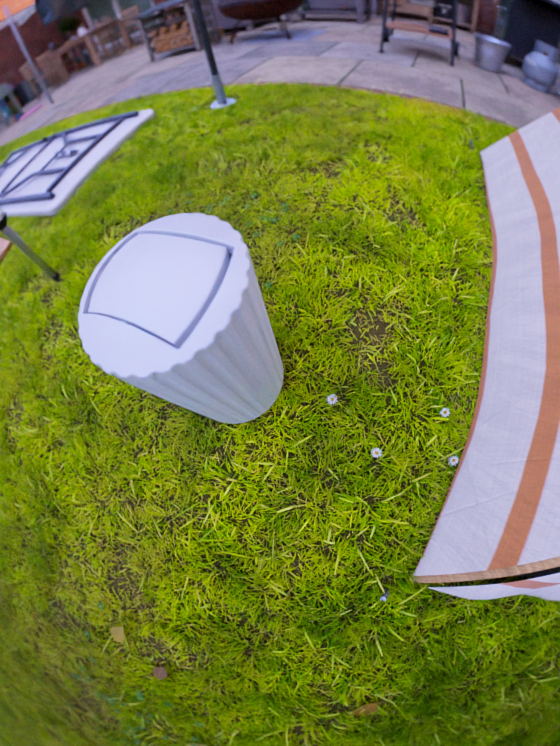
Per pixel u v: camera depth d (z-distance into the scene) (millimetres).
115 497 487
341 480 472
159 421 542
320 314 609
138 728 205
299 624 363
